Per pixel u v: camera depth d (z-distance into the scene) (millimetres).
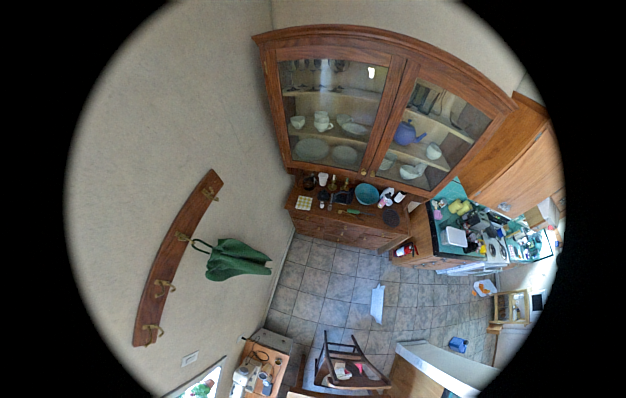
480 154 457
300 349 1019
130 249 138
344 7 200
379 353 924
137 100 89
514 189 300
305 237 1818
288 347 854
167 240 246
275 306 1315
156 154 189
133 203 149
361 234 1243
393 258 1492
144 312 126
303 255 1681
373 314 1161
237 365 580
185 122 240
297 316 1256
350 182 1240
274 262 1300
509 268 769
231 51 244
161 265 219
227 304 565
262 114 587
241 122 470
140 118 116
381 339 1031
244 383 382
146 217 188
